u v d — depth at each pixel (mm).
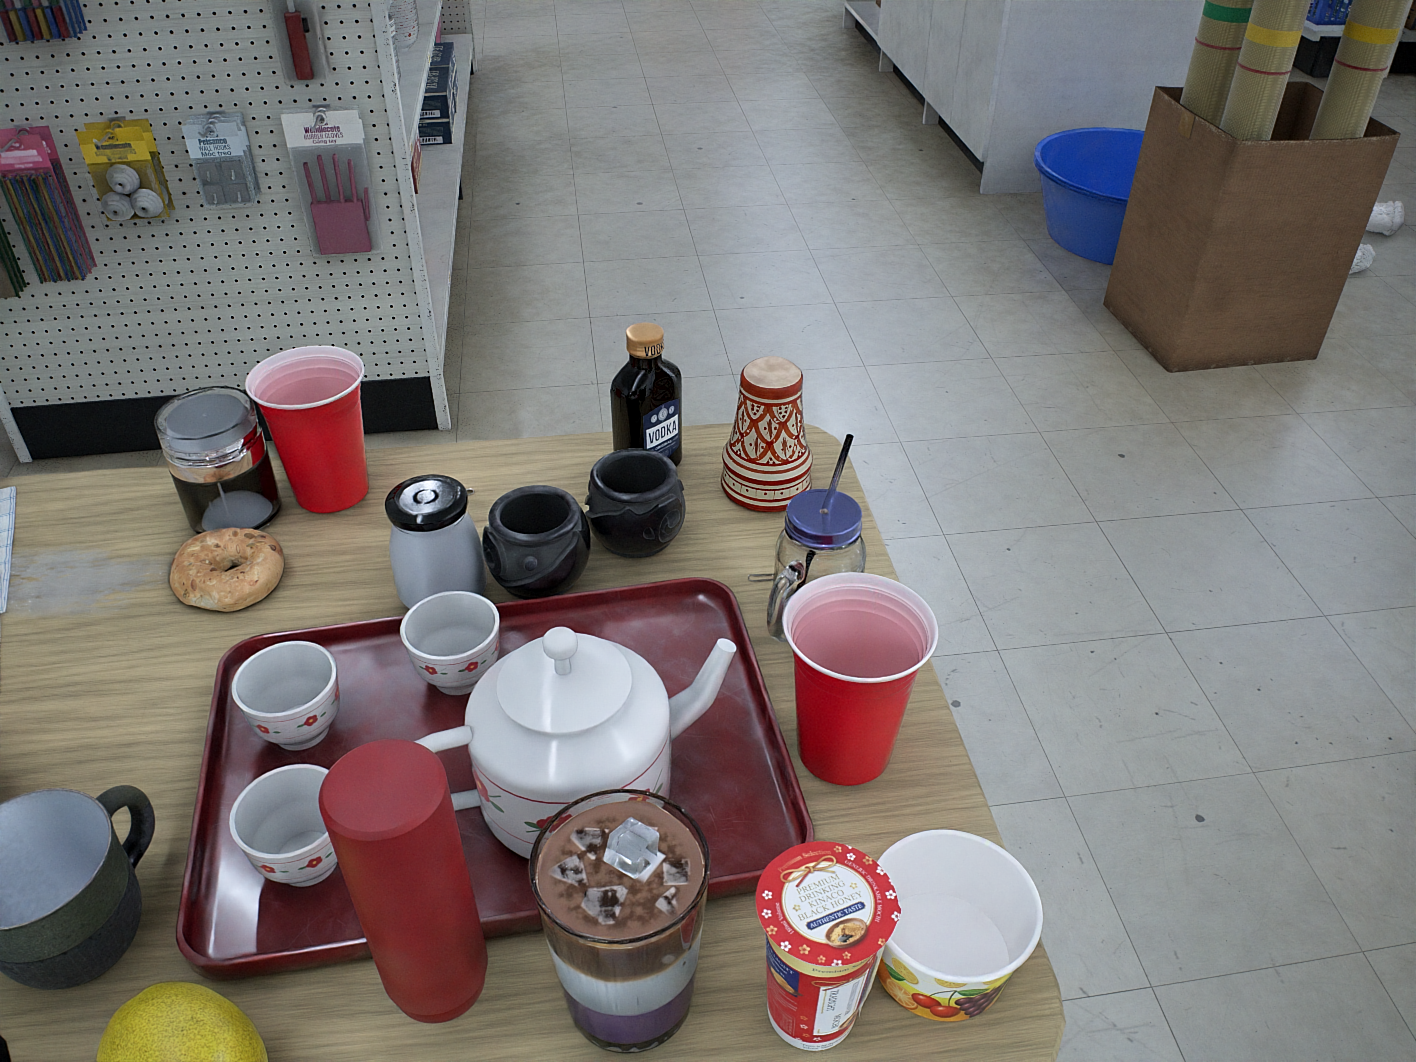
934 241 3089
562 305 2786
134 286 2072
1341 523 2143
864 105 3951
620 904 532
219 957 636
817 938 537
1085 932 1469
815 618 731
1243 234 2360
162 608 868
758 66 4286
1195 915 1488
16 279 2007
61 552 919
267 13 1810
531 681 652
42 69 1809
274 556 881
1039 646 1882
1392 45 2201
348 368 944
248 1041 551
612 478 928
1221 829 1595
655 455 909
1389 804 1627
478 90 4052
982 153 3271
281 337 2182
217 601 853
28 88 1824
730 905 673
